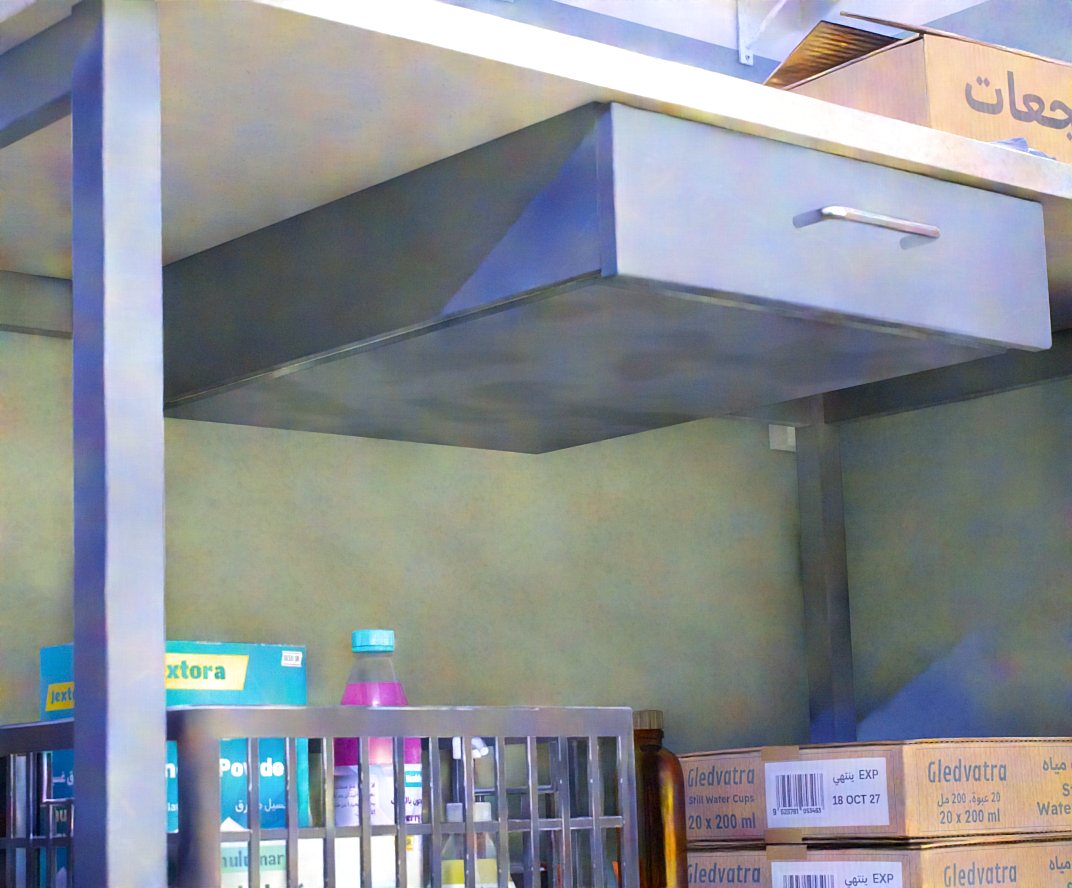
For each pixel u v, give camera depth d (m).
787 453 2.748
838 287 1.716
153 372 1.338
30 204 1.821
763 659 2.672
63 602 2.092
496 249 1.673
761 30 2.771
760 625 2.677
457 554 2.398
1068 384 2.522
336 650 2.281
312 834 1.547
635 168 1.594
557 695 2.460
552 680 2.458
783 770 2.056
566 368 1.904
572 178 1.614
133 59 1.360
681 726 2.572
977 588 2.597
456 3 2.505
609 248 1.578
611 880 2.473
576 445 2.301
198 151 1.693
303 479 2.284
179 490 2.189
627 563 2.553
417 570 2.361
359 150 1.704
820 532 2.666
